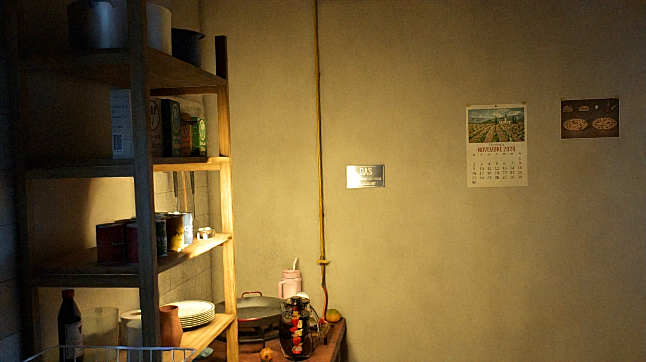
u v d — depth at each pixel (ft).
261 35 9.589
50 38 5.527
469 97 9.129
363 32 9.330
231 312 7.063
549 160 8.994
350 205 9.509
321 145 9.531
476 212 9.205
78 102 5.982
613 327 8.977
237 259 9.855
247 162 9.739
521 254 9.132
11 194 4.885
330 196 9.552
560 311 9.086
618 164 8.842
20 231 4.939
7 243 4.821
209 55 9.744
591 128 8.873
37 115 5.301
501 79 9.041
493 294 9.230
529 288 9.140
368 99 9.374
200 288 9.370
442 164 9.247
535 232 9.082
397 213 9.398
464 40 9.096
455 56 9.129
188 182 8.952
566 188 8.977
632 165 8.812
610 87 8.803
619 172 8.846
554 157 8.980
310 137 9.552
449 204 9.263
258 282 9.819
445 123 9.207
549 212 9.034
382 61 9.308
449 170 9.235
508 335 9.228
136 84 4.710
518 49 8.979
